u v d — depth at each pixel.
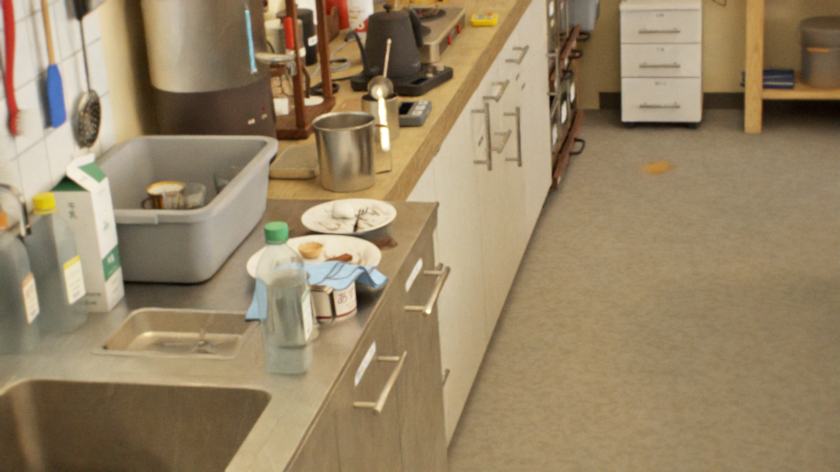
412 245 2.489
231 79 2.771
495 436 3.634
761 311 4.204
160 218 2.321
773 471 3.407
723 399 3.739
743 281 4.403
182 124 2.799
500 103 4.016
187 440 2.089
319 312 2.216
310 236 2.494
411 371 2.544
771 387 3.782
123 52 2.807
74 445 2.132
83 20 2.621
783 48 5.848
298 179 2.833
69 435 2.128
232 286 2.370
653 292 4.369
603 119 5.956
